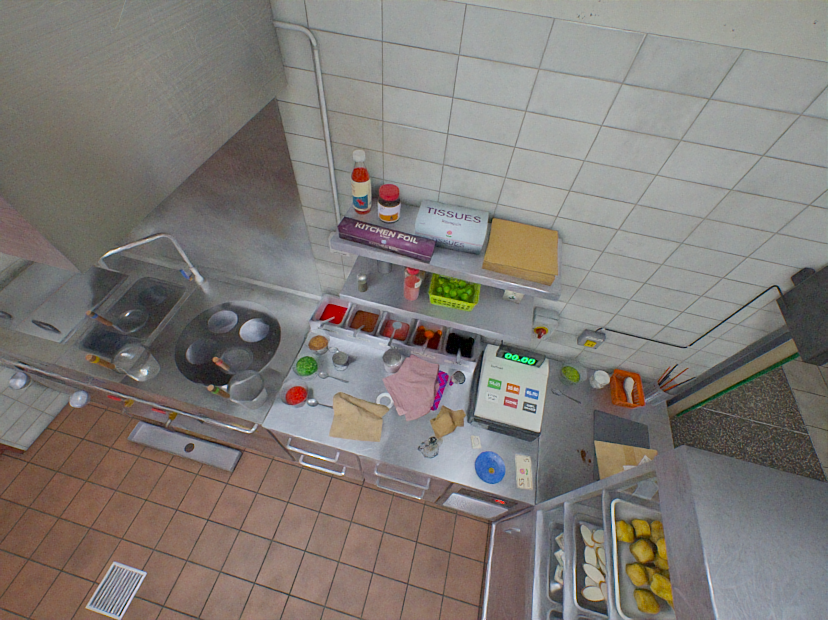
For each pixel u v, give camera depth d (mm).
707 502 662
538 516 1402
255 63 900
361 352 1786
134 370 1520
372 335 1765
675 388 1642
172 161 731
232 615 1832
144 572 1908
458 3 810
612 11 757
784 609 577
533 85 900
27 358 1697
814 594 591
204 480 2178
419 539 2074
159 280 1957
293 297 1933
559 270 1148
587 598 1045
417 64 928
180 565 1935
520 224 1193
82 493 2098
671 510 711
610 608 842
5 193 485
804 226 1006
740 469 701
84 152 567
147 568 1919
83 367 1648
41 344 1701
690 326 1417
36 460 2182
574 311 1516
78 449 2233
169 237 1697
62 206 555
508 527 1736
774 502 670
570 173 1053
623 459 1556
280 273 1836
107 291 1887
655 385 1649
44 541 1957
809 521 655
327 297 1842
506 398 1537
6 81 459
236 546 1999
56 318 1776
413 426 1589
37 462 2177
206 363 1691
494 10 804
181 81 706
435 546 2059
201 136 788
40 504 2054
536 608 1238
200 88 755
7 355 1762
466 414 1637
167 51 663
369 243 1146
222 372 1670
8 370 2014
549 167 1055
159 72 657
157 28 634
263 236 1634
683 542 663
